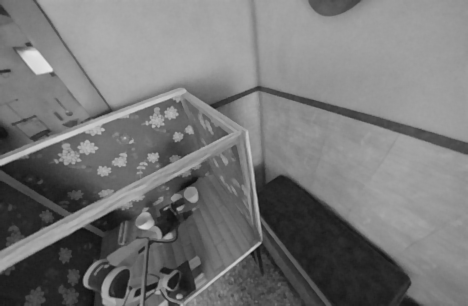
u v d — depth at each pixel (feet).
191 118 2.831
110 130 2.292
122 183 2.792
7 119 7.114
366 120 1.854
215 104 3.126
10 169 1.876
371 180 2.168
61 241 2.208
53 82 7.395
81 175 2.367
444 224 1.619
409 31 1.256
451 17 1.041
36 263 1.768
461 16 1.001
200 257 2.437
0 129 6.652
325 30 1.822
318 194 3.366
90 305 2.121
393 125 1.637
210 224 2.842
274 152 4.211
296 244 2.790
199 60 2.597
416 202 1.781
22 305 1.456
